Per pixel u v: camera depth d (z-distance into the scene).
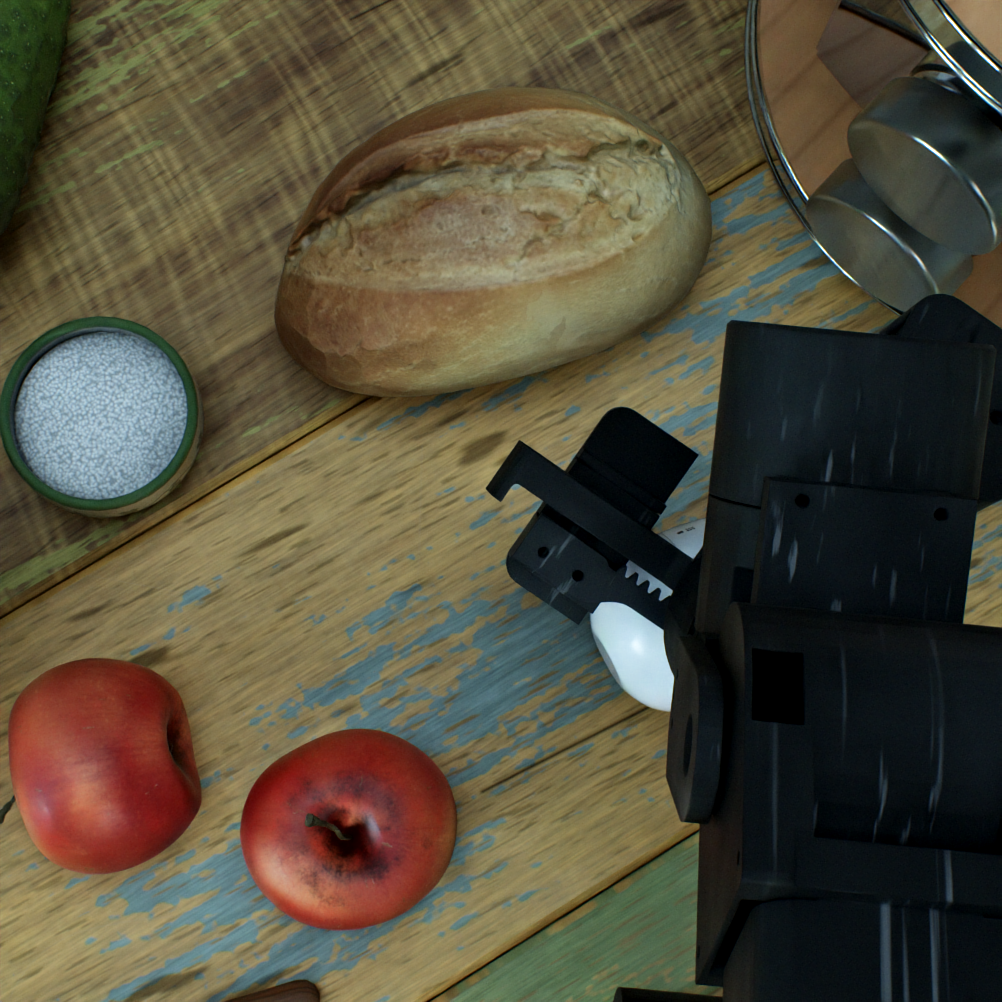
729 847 0.376
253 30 0.718
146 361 0.670
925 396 0.436
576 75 0.716
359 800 0.619
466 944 0.666
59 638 0.681
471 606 0.685
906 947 0.357
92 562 0.689
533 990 0.663
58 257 0.703
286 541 0.688
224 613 0.683
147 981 0.663
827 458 0.438
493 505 0.691
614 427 0.577
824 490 0.430
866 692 0.378
